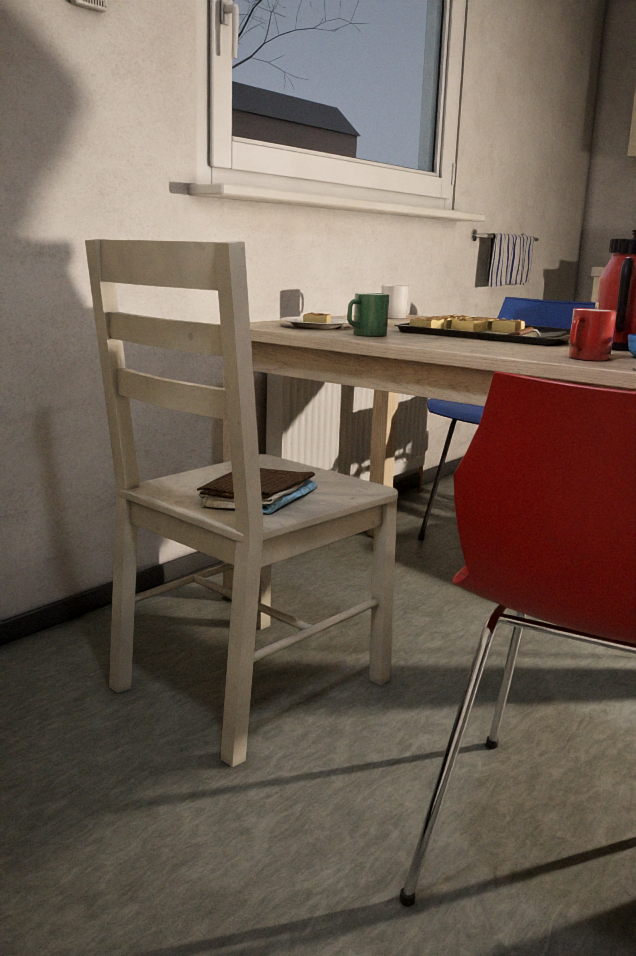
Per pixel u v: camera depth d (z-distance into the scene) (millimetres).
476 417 2562
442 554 2641
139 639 2005
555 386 940
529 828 1380
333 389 2655
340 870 1273
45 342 1896
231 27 2134
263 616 2075
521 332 1904
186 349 1394
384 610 1778
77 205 1891
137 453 2183
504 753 1589
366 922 1173
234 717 1501
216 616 2145
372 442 2705
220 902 1201
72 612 2099
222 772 1505
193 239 2190
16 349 1841
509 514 1034
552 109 3734
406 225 2977
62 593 2076
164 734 1617
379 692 1799
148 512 1637
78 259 1922
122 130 1946
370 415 2863
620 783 1506
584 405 928
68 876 1240
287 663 1913
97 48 1849
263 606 1726
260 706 1729
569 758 1578
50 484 1984
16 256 1796
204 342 1366
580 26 3801
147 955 1105
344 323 2017
